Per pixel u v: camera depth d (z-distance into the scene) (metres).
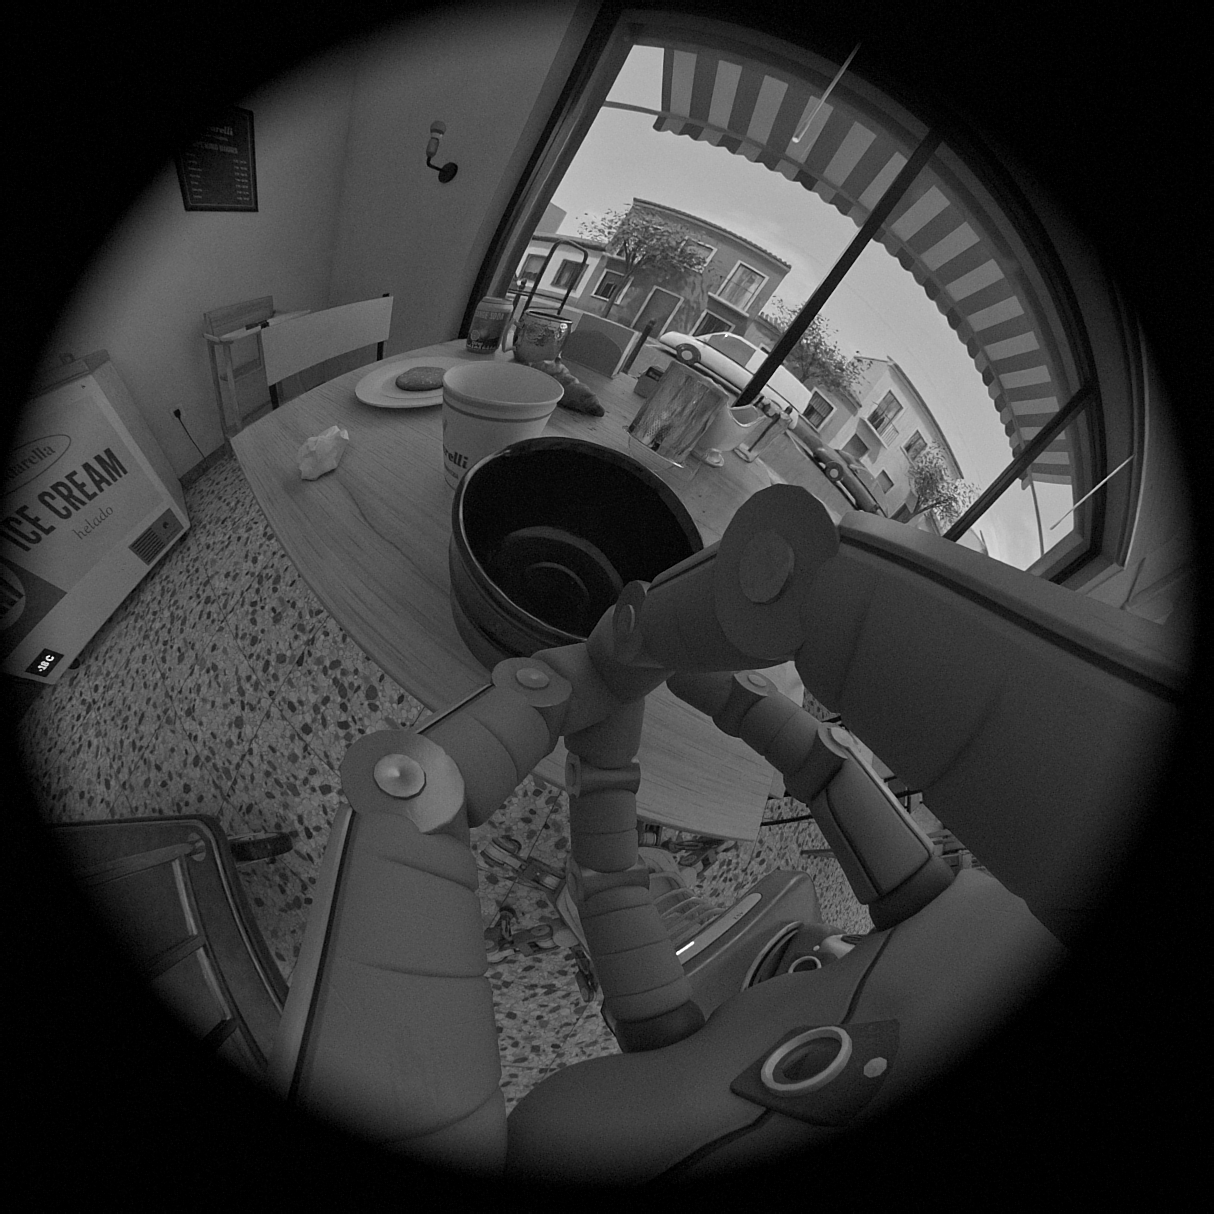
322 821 0.350
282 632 0.565
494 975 0.233
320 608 0.685
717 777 0.166
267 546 0.635
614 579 0.203
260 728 0.370
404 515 0.181
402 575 0.160
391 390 0.243
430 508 0.193
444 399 0.140
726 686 0.080
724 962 0.086
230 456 0.583
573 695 0.060
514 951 0.238
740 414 0.421
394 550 0.165
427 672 0.139
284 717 0.449
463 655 0.153
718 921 0.152
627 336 0.437
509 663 0.060
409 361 0.283
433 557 0.175
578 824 0.059
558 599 0.183
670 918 0.332
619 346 0.451
